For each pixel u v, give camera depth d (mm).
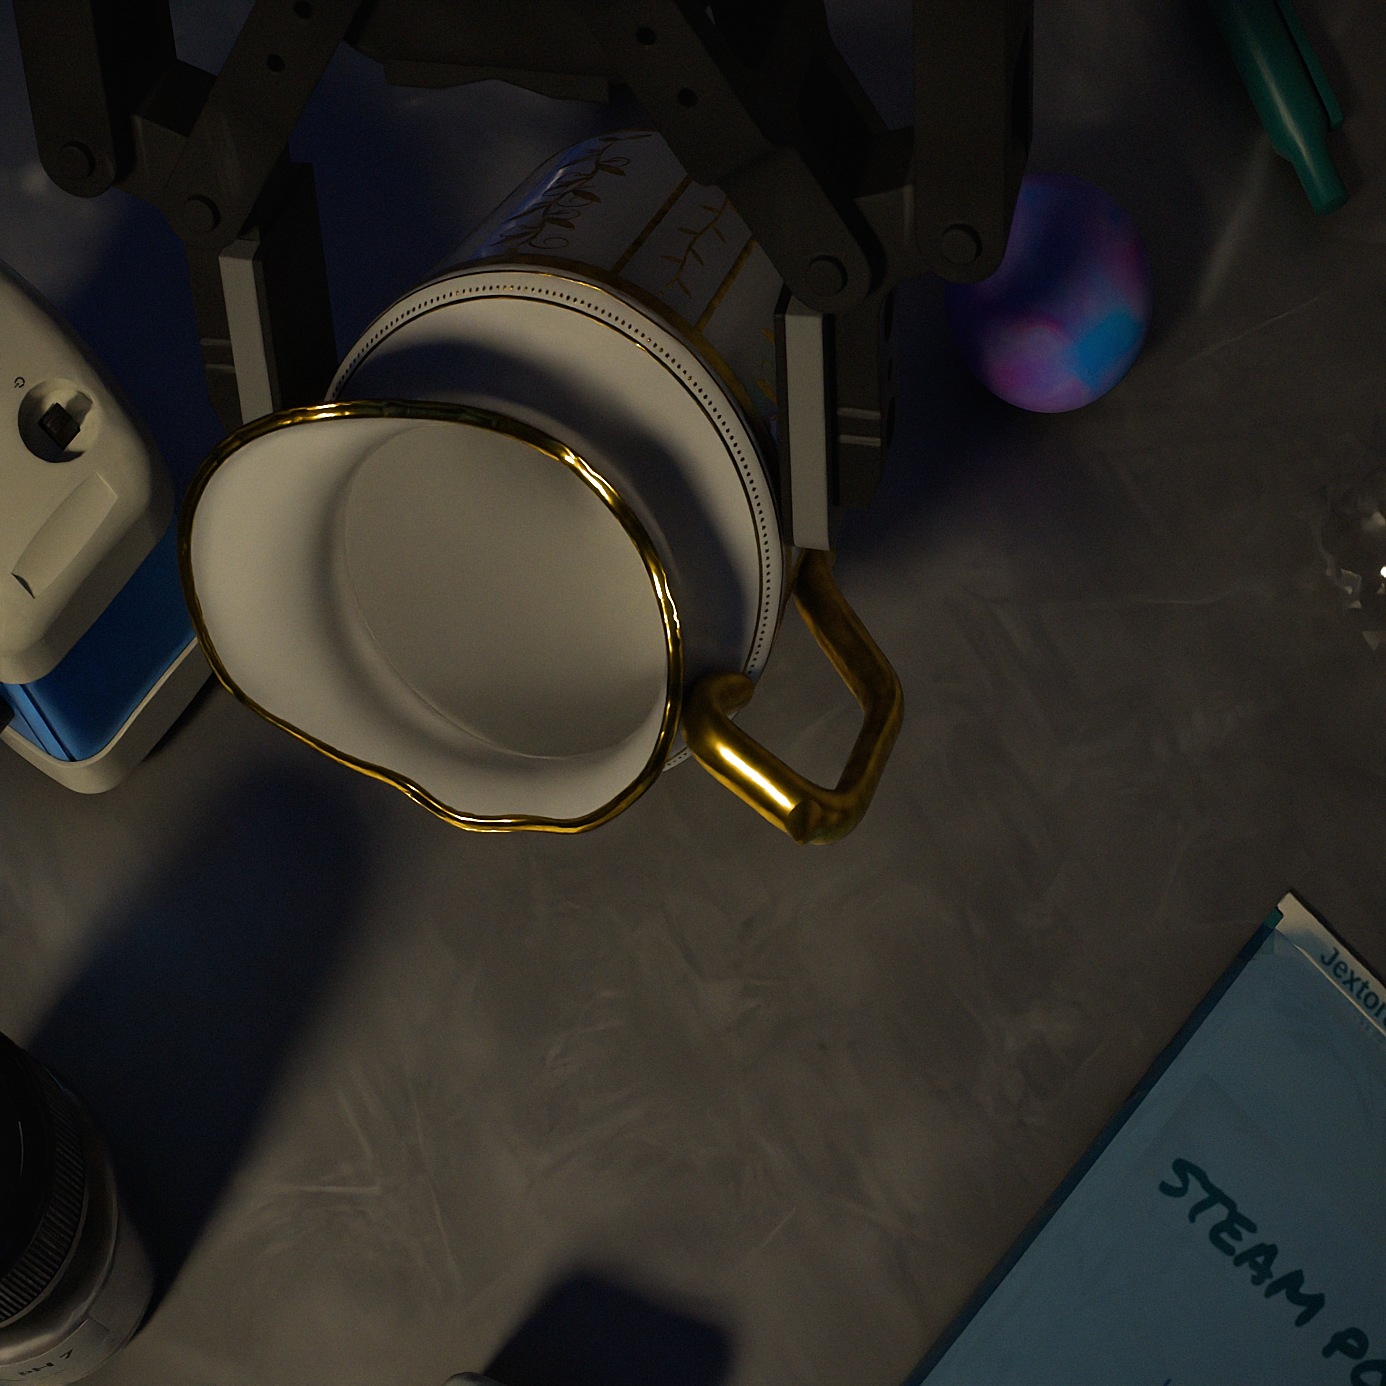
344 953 537
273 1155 529
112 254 569
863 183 421
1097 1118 528
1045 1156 527
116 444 465
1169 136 571
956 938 536
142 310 566
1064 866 539
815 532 449
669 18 398
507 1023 534
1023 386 536
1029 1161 526
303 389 466
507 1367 520
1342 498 554
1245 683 546
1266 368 560
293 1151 529
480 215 569
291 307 458
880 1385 518
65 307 566
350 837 542
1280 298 563
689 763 544
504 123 574
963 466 556
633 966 536
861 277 420
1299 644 547
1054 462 556
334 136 574
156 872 541
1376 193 568
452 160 572
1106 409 558
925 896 538
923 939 536
